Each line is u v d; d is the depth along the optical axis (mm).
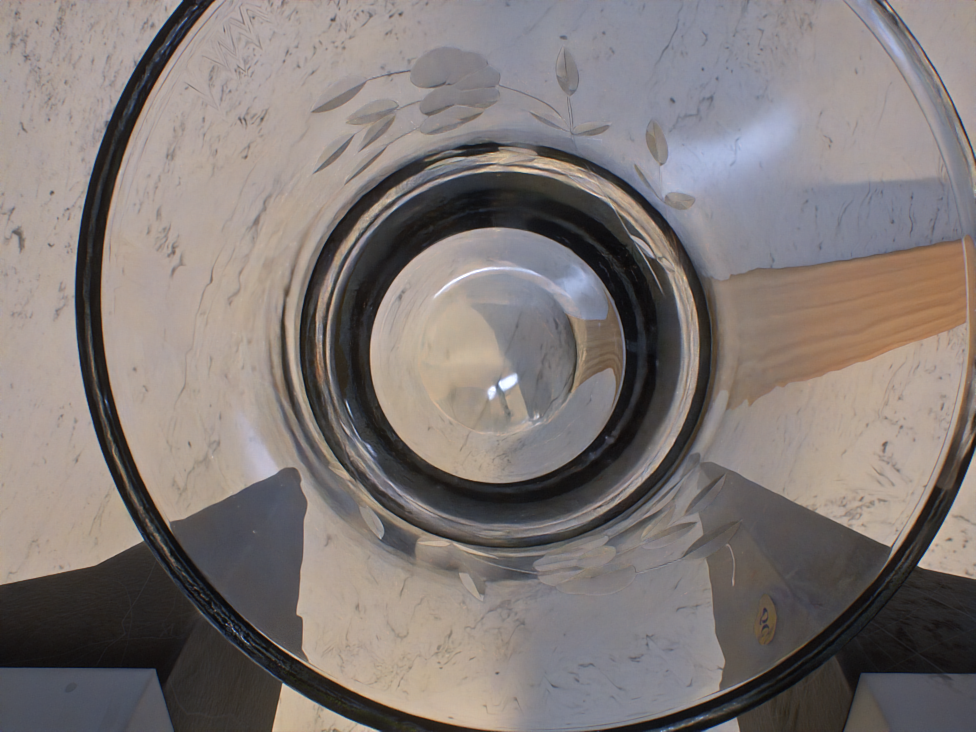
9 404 304
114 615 77
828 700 72
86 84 300
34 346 303
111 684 66
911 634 73
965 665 69
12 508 306
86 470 307
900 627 74
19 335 303
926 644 72
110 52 300
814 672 75
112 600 80
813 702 76
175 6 300
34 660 71
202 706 77
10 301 302
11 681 66
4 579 307
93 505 307
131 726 63
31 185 300
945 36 320
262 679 96
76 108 300
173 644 73
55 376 304
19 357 303
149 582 84
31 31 297
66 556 308
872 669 69
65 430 305
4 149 299
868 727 64
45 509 306
